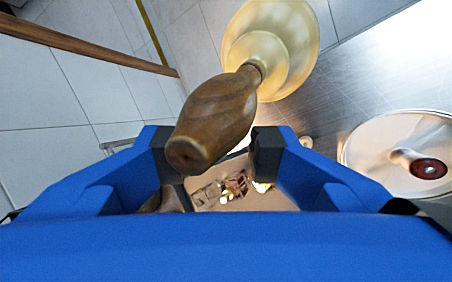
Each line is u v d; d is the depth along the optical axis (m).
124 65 0.990
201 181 0.432
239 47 0.128
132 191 0.061
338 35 1.030
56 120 0.665
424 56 0.271
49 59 0.718
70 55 0.784
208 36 1.272
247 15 0.153
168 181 0.072
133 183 0.060
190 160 0.050
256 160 0.074
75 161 0.668
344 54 0.297
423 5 0.265
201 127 0.050
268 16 0.142
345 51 0.296
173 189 0.433
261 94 0.139
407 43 0.274
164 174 0.070
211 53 1.286
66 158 0.651
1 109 0.577
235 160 0.390
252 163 0.077
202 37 1.288
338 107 0.311
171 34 1.365
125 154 0.059
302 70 0.162
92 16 1.575
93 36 1.614
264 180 0.074
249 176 0.386
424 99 0.279
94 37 1.613
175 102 1.270
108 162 0.055
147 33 1.432
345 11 1.006
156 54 1.440
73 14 1.636
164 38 1.391
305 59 0.156
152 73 1.165
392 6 0.952
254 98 0.073
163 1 1.340
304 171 0.060
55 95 0.690
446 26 0.262
